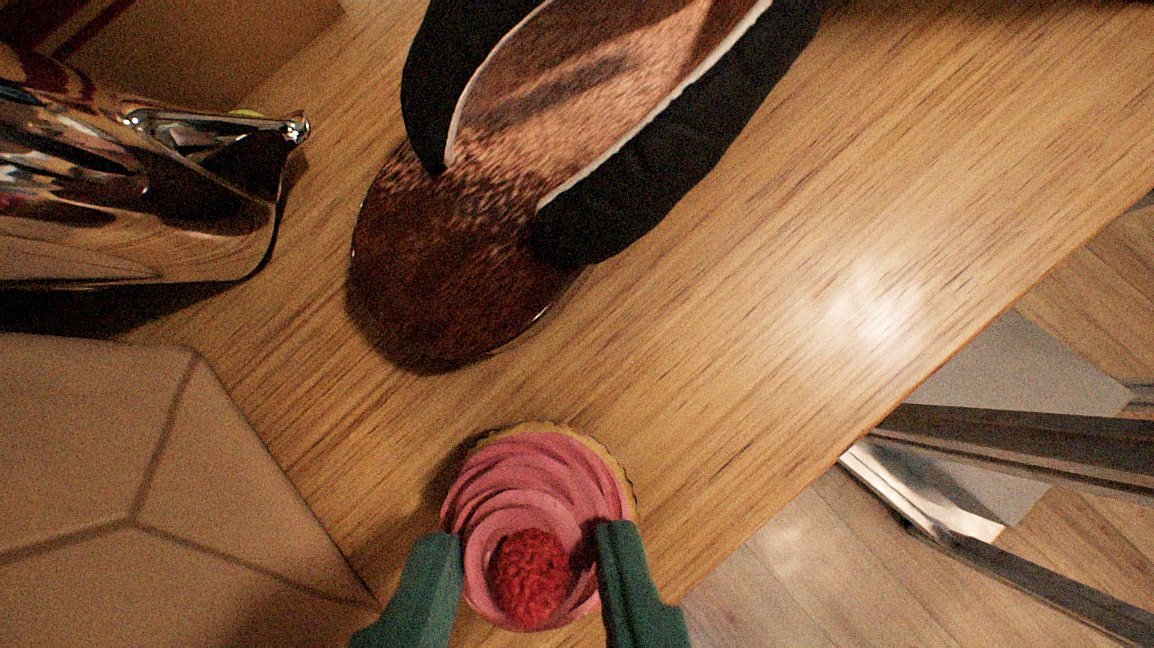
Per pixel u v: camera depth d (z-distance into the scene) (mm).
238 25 191
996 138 182
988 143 182
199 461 166
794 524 977
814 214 186
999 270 177
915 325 178
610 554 114
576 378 189
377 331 199
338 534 193
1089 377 718
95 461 137
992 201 180
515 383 192
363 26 213
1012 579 696
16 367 138
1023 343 731
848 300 182
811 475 177
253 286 207
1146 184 175
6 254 128
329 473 196
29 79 127
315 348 201
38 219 128
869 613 949
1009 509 713
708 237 189
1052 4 184
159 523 139
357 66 211
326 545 186
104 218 140
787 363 182
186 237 163
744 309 185
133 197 145
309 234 206
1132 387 772
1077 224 176
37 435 130
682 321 187
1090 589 611
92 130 136
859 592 954
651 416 185
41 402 137
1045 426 363
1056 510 934
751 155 190
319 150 210
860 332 180
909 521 940
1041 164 179
